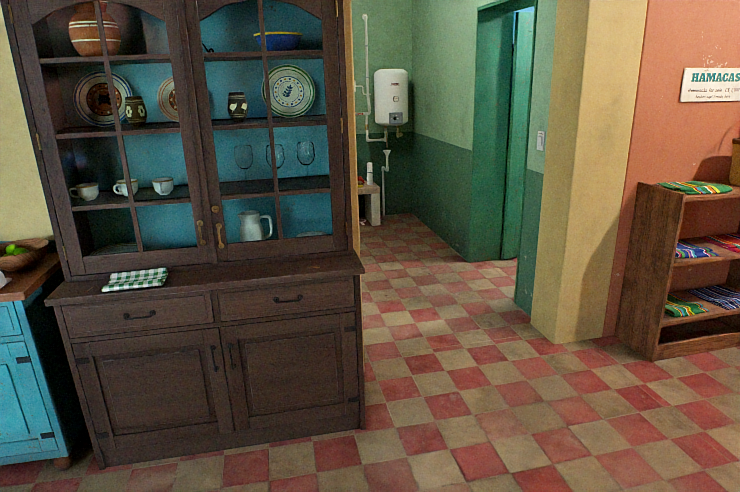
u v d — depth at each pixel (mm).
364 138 5645
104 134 1811
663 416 2327
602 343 2993
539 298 3123
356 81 5422
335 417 2268
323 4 1825
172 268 2024
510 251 4397
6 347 1843
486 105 3948
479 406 2453
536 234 3183
